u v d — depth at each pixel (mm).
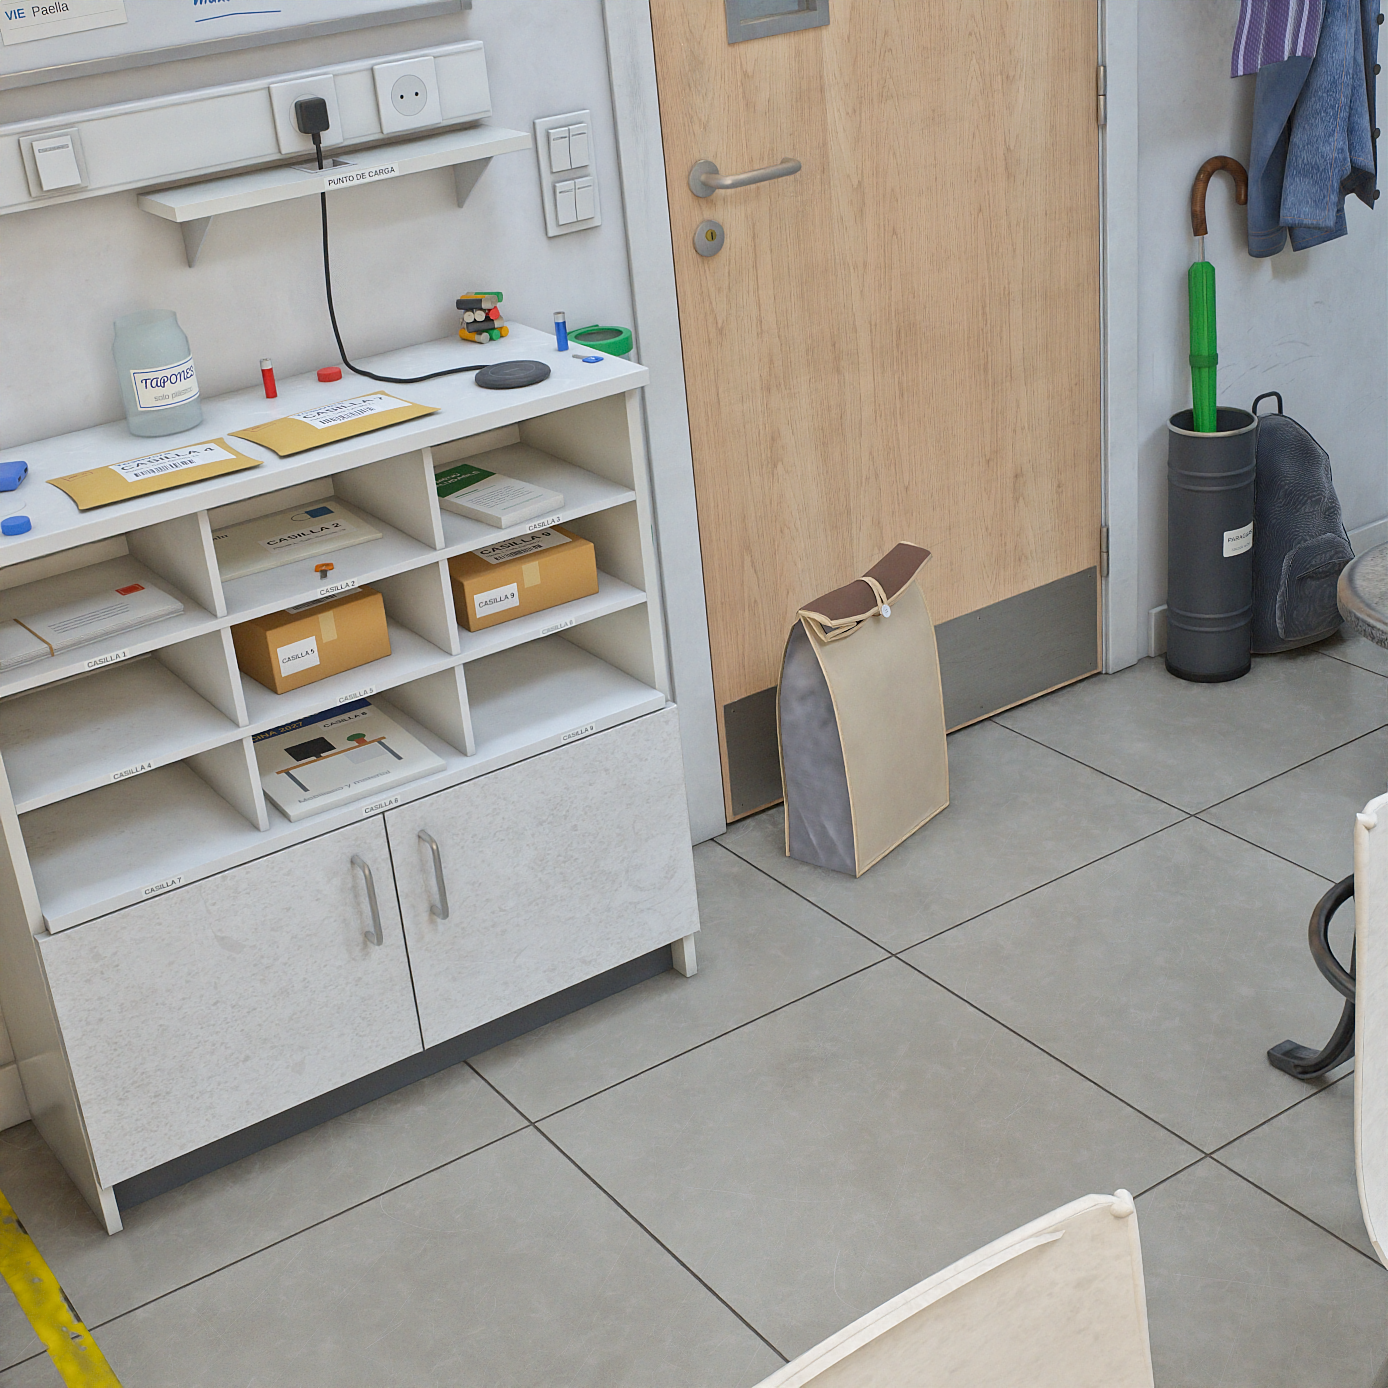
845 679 3096
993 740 3573
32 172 2417
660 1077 2778
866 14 3043
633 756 2784
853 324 3206
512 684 2856
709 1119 2685
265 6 2535
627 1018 2911
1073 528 3612
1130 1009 2820
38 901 2391
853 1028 2839
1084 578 3664
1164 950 2942
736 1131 2657
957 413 3381
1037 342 3431
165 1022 2509
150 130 2484
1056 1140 2583
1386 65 3694
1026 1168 2539
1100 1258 1255
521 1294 2417
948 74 3160
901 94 3123
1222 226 3589
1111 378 3535
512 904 2747
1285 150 3516
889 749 3195
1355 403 3932
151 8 2461
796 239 3097
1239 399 3748
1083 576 3661
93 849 2531
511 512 2600
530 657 2934
